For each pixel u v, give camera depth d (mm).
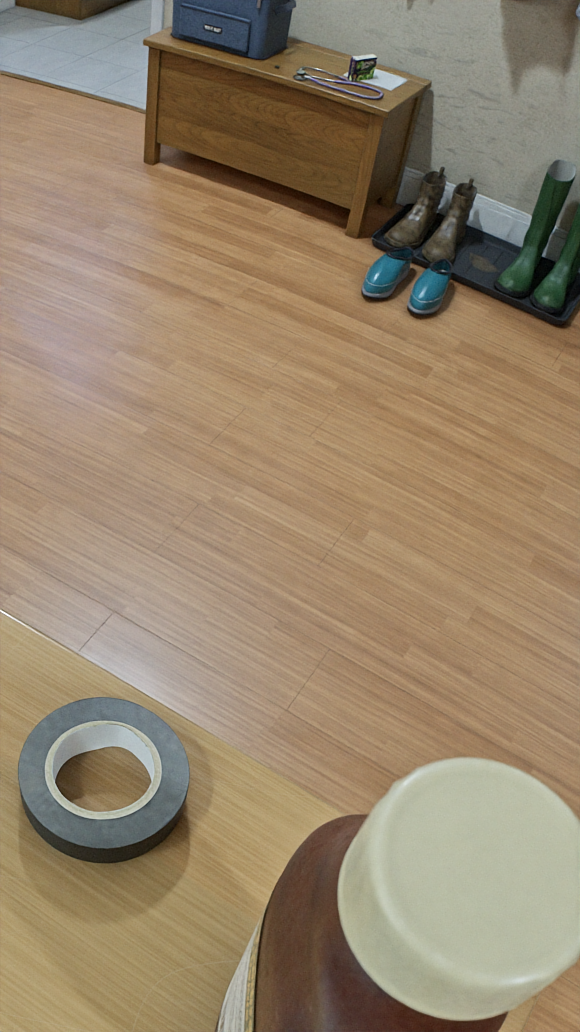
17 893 349
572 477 2236
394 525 2115
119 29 3819
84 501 2125
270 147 2738
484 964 129
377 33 2558
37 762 361
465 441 2287
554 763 1788
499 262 2780
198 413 2301
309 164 2707
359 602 1989
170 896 350
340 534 2093
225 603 1976
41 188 2929
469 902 135
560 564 2073
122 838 345
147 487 2154
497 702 1861
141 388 2349
